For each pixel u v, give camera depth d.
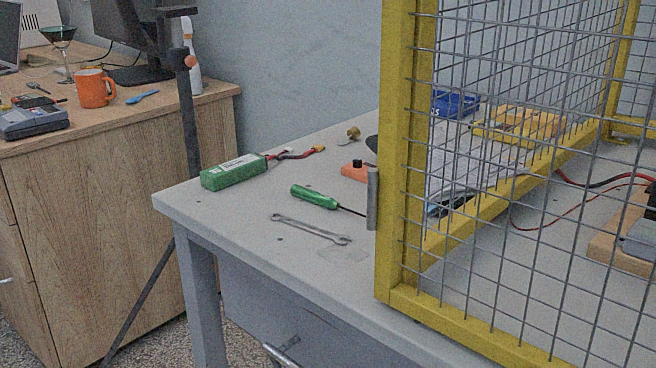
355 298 0.549
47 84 1.745
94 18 1.897
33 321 1.488
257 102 1.701
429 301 0.499
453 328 0.475
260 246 0.640
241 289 0.741
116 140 1.451
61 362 1.521
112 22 1.781
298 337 0.675
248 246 0.641
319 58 1.453
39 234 1.370
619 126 0.909
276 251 0.630
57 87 1.710
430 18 0.430
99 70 1.522
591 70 0.990
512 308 0.531
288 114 1.617
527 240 0.644
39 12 2.267
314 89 1.505
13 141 1.280
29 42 2.272
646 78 0.933
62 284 1.456
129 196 1.529
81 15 2.349
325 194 0.762
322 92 1.488
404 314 0.525
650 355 0.471
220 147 1.721
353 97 1.415
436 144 0.754
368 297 0.550
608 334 0.496
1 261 1.520
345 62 1.394
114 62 2.017
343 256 0.619
